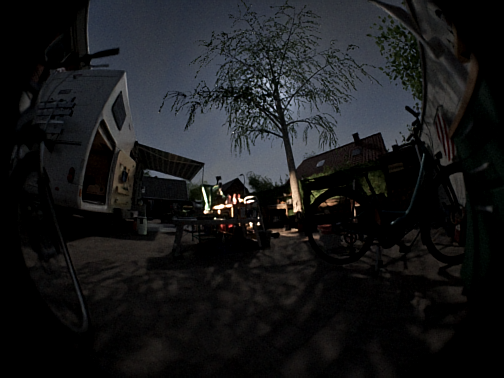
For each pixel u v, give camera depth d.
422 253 0.619
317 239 2.443
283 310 0.580
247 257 1.683
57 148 0.561
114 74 1.136
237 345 0.318
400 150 1.926
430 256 0.496
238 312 0.573
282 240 2.711
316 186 1.337
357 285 0.662
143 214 6.992
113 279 0.546
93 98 0.947
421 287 0.292
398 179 2.411
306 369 0.163
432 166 0.521
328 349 0.236
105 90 1.079
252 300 0.706
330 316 0.447
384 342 0.139
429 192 0.522
